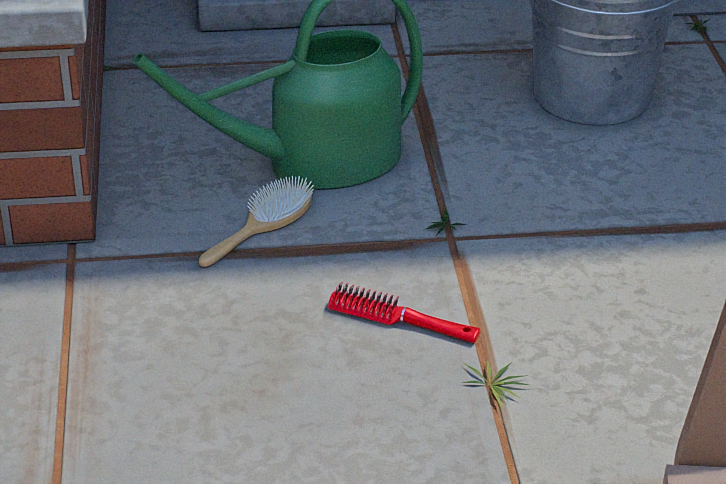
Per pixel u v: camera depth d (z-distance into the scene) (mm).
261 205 2479
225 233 2469
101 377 2188
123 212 2513
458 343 2256
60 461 2057
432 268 2401
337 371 2204
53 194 2382
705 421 1098
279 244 2447
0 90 2266
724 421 1098
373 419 2124
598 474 2044
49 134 2319
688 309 2327
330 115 2488
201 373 2197
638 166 2637
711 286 2373
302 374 2198
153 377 2189
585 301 2340
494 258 2424
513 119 2755
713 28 3037
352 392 2168
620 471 2049
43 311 2305
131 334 2265
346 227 2486
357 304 2302
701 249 2449
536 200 2552
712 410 1095
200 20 2982
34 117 2299
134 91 2819
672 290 2364
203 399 2153
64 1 2197
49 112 2297
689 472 1102
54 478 2032
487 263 2414
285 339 2259
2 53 2231
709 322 2302
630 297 2349
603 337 2272
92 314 2301
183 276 2378
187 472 2038
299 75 2481
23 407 2136
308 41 2465
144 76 2863
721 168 2635
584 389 2179
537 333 2277
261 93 2818
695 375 2206
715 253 2441
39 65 2249
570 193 2570
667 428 2117
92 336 2260
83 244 2441
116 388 2170
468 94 2823
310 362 2219
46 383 2176
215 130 2715
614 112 2725
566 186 2586
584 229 2492
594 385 2186
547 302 2337
